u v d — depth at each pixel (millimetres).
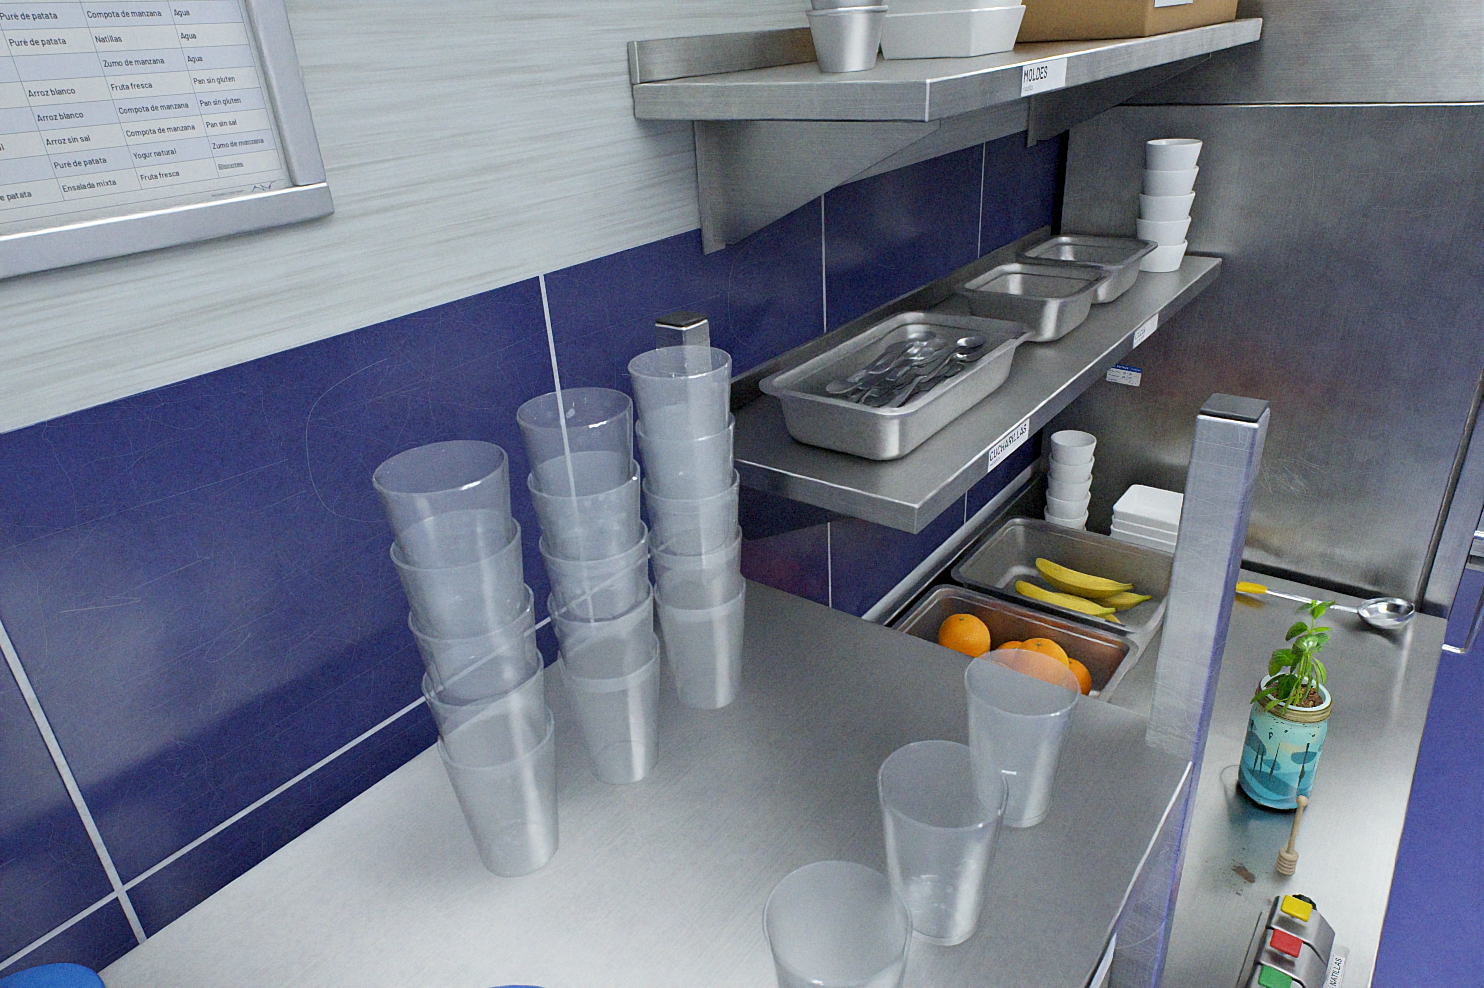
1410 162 1419
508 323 834
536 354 867
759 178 953
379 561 784
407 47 706
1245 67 1496
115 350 599
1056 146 1708
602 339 928
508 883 625
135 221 582
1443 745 2612
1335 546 1681
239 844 743
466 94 752
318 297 694
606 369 941
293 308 681
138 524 633
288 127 640
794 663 818
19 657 596
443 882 629
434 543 824
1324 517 1673
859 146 875
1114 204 1685
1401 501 1593
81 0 546
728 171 973
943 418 1002
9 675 594
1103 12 1116
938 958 559
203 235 614
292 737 758
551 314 870
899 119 739
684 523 922
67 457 592
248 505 688
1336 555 1685
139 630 648
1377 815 1235
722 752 724
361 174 699
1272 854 1188
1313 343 1582
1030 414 1047
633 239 931
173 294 618
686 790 691
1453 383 1490
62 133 553
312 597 744
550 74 811
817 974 554
